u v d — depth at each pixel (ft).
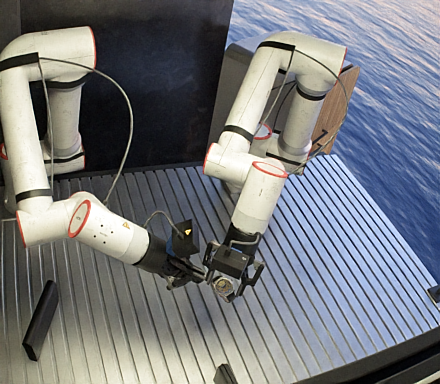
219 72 7.856
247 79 3.521
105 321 3.528
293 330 3.716
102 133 7.912
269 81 3.534
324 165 5.768
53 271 3.771
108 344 3.325
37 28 6.112
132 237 2.638
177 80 7.683
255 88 3.453
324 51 3.534
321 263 4.393
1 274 3.621
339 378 0.989
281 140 4.596
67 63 2.994
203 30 7.152
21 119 2.743
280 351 3.531
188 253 2.710
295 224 4.786
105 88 7.295
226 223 4.628
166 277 2.828
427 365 1.040
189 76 7.708
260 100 3.445
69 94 3.338
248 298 3.921
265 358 3.460
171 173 5.118
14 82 2.773
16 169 2.684
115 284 3.797
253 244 2.804
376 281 4.305
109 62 6.982
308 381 0.974
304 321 3.807
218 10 6.971
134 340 3.400
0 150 3.834
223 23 7.176
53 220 2.683
